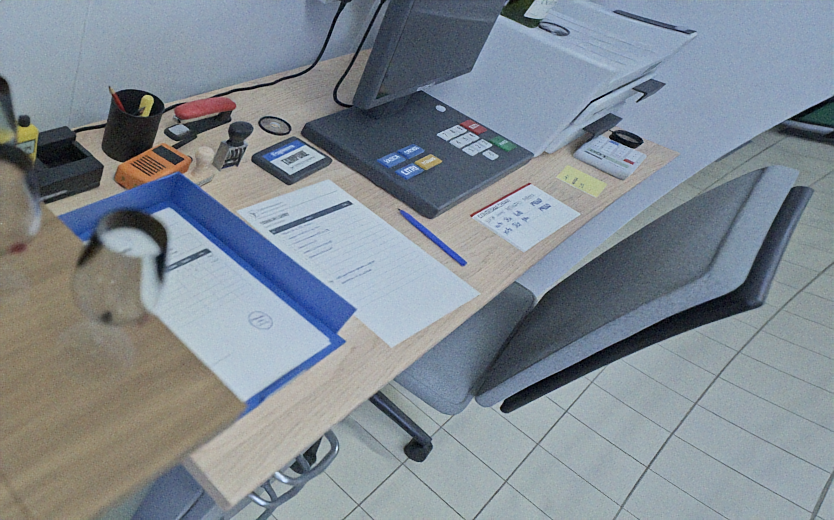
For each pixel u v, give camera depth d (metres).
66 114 1.047
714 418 1.774
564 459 1.573
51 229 0.589
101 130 1.036
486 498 1.450
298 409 0.694
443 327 0.832
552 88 1.147
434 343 0.808
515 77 1.187
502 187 1.126
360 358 0.766
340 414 0.699
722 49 1.275
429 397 1.103
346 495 1.394
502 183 1.136
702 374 1.895
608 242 2.340
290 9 1.235
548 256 1.637
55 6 0.873
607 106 1.218
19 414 0.443
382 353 0.778
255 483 0.620
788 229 0.905
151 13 1.001
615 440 1.648
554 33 1.252
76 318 0.515
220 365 0.713
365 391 0.729
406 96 1.161
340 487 1.406
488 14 1.097
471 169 1.089
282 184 1.012
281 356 0.739
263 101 1.208
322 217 0.963
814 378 1.968
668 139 1.367
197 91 1.240
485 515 1.418
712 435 1.728
